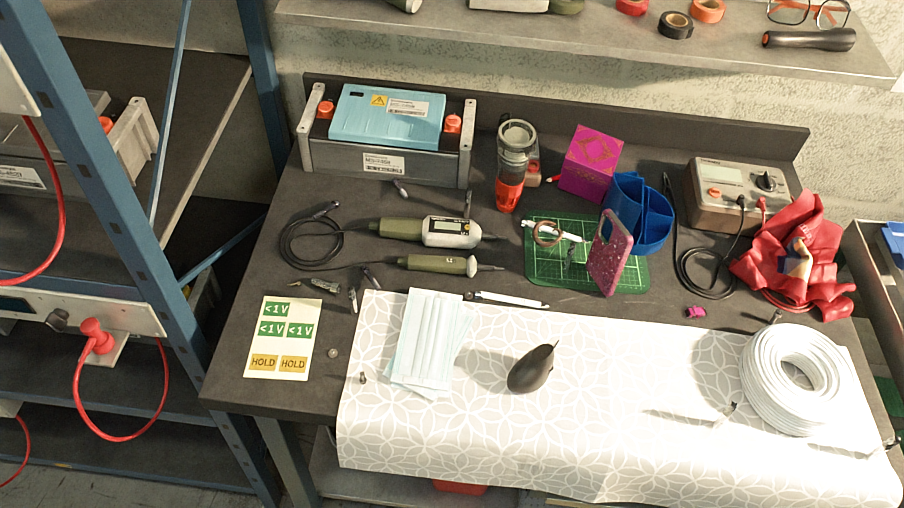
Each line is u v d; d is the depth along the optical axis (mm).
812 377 961
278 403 926
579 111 1285
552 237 1149
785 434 924
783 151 1297
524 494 1479
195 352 1039
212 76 1223
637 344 1014
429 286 1072
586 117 1294
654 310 1060
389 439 919
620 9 1055
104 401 1253
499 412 927
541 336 1016
